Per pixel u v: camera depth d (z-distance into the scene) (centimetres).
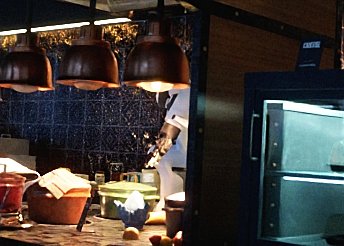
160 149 284.9
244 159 189.5
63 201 254.7
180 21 533.4
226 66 211.3
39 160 630.7
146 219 251.5
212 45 206.1
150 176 483.7
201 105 201.7
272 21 228.8
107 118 577.8
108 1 536.2
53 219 254.6
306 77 178.4
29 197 259.2
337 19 261.6
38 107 637.1
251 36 220.9
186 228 199.6
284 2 235.1
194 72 201.7
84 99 597.9
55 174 259.9
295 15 240.3
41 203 255.1
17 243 210.3
